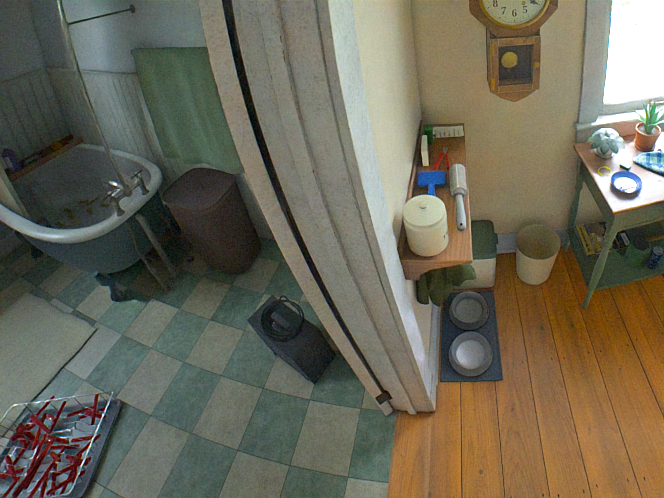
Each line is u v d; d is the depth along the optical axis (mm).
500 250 1486
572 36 1236
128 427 444
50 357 535
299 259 457
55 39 1347
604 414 603
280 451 512
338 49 393
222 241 1172
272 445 525
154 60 1202
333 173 417
